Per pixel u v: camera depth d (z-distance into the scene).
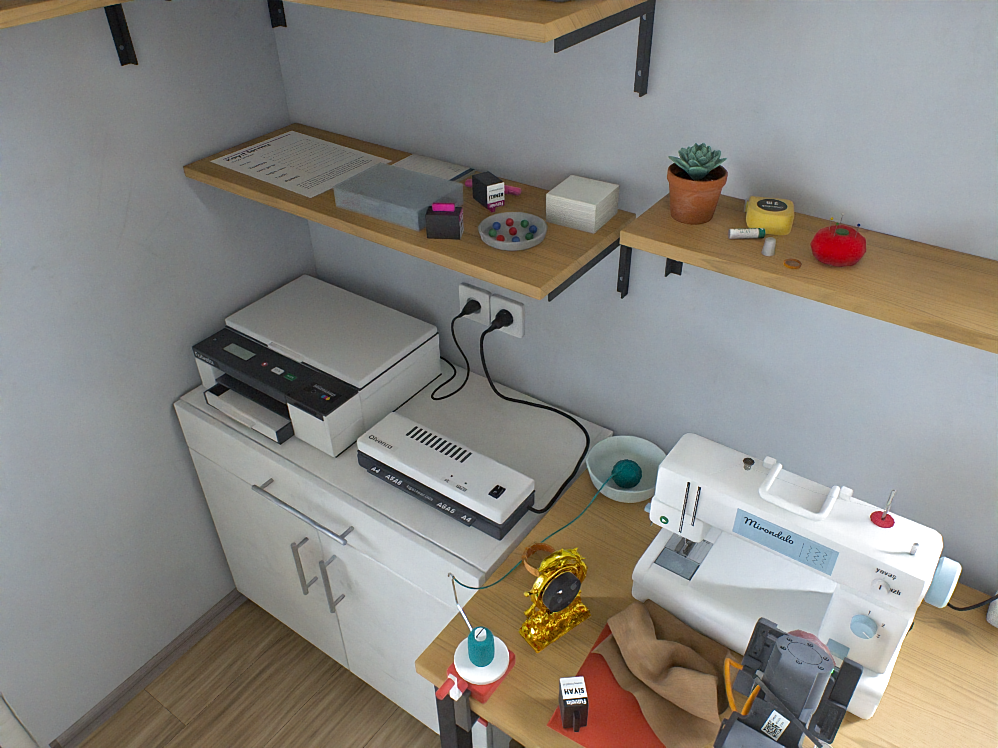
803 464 1.394
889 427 1.259
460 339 1.778
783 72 1.083
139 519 1.784
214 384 1.711
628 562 1.318
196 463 1.819
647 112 1.232
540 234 1.270
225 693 1.948
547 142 1.371
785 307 1.261
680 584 1.191
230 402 1.687
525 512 1.426
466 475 1.421
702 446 1.143
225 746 1.840
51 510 1.591
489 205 1.326
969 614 1.224
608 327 1.501
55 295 1.445
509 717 1.103
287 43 1.628
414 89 1.489
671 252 1.100
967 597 1.249
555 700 1.122
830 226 1.035
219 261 1.720
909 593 0.967
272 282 1.867
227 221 1.702
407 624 1.580
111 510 1.712
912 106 1.012
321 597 1.779
